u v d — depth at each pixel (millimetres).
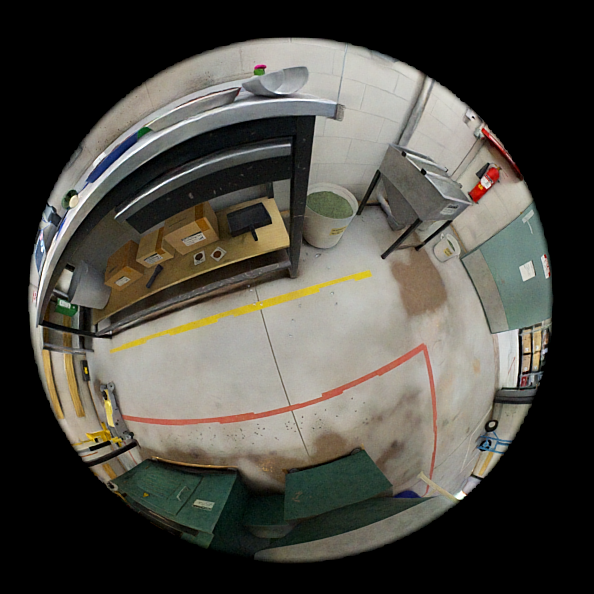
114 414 586
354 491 365
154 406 750
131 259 663
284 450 725
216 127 141
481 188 539
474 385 763
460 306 971
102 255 666
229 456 694
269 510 380
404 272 1033
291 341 906
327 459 702
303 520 252
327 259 1041
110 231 572
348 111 422
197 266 782
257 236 829
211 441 719
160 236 704
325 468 612
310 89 297
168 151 152
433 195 469
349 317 944
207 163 199
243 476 647
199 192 276
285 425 775
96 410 602
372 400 810
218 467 657
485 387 731
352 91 288
